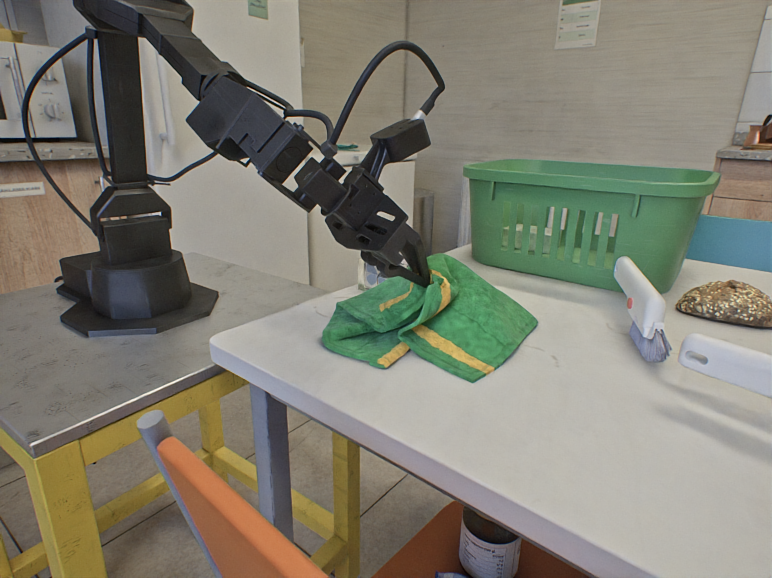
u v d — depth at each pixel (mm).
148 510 1290
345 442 878
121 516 1034
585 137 2610
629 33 2374
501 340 532
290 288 864
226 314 746
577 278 776
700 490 349
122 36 601
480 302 560
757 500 342
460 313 553
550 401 453
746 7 2093
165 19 522
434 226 3363
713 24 2172
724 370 417
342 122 419
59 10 1545
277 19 1648
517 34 2702
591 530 312
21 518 1263
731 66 2168
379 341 552
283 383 479
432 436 399
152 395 538
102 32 586
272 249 1845
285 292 844
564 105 2637
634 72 2399
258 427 600
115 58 606
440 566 629
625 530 313
